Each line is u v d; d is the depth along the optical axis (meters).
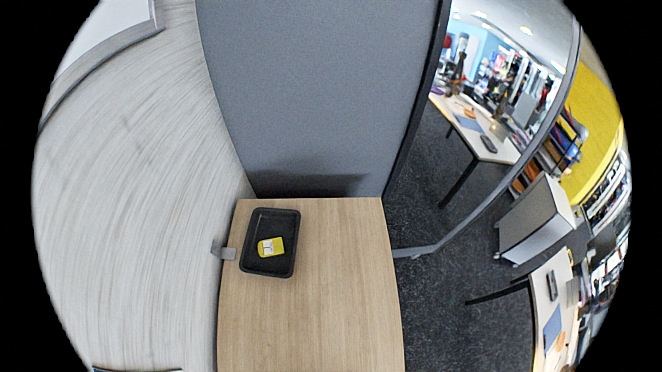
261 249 0.384
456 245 1.433
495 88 0.284
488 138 0.411
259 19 0.213
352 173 0.555
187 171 0.279
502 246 1.252
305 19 0.225
